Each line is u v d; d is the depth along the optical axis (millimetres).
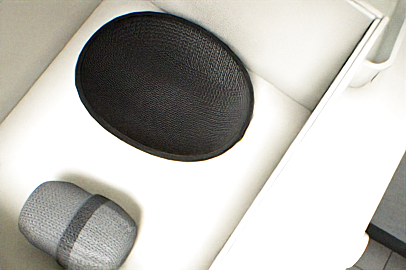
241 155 521
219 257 336
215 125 505
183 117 511
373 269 1441
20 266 471
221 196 512
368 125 555
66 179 488
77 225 415
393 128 560
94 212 423
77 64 451
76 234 415
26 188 481
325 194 536
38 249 475
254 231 518
